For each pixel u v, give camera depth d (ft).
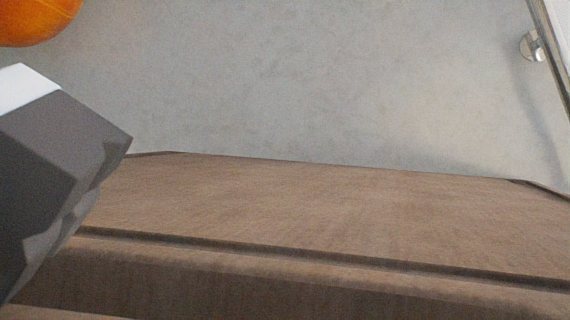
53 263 0.328
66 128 0.204
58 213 0.190
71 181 0.185
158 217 0.441
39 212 0.189
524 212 0.635
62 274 0.328
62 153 0.191
